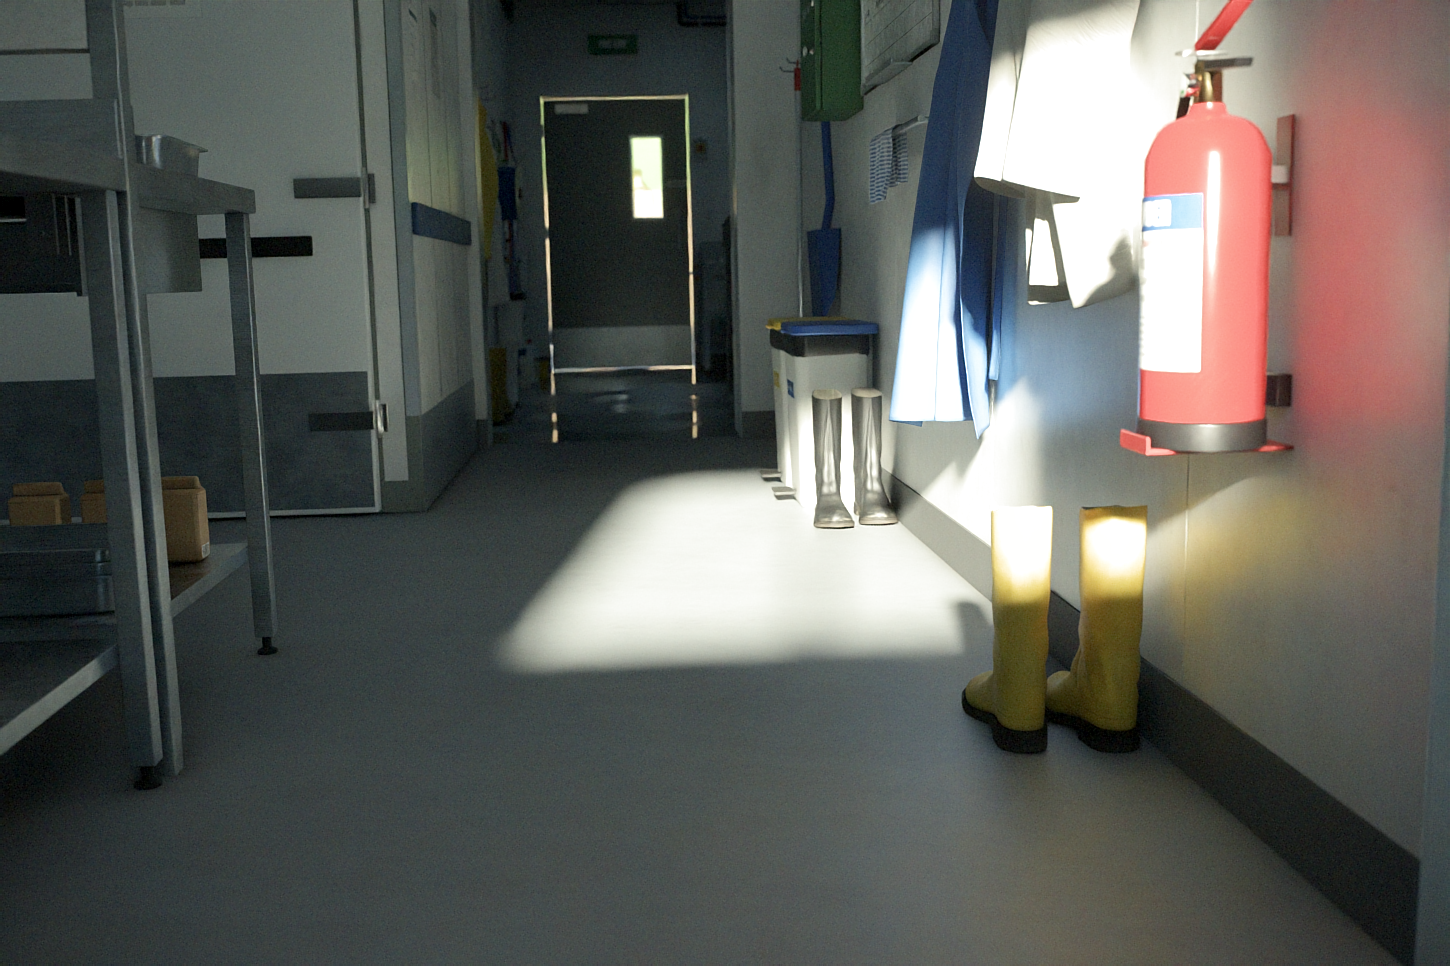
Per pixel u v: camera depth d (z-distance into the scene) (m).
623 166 10.910
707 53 10.679
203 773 2.135
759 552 3.725
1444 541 1.390
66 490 4.346
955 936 1.561
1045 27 2.170
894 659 2.676
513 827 1.901
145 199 2.197
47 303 4.264
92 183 1.862
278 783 2.086
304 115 4.243
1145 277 1.681
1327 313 1.596
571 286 11.011
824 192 5.415
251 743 2.270
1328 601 1.616
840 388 4.338
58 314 4.271
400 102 4.325
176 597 2.331
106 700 2.522
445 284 5.253
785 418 4.766
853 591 3.249
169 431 4.344
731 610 3.094
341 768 2.145
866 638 2.833
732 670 2.628
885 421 4.320
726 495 4.688
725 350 10.332
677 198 10.975
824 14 4.452
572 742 2.243
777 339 4.748
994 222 2.996
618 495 4.741
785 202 6.138
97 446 4.334
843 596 3.202
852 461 4.381
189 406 4.338
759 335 6.211
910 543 3.799
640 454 5.805
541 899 1.678
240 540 4.071
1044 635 2.129
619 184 10.927
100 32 1.967
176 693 2.139
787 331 4.415
